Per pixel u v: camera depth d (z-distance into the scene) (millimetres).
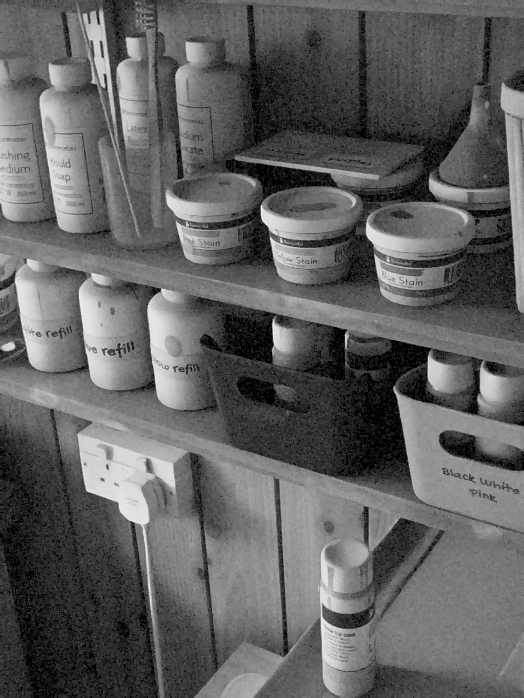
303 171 998
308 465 831
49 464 1409
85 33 774
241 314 1115
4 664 1546
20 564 1551
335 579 694
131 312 934
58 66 854
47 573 1523
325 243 767
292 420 814
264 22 953
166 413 927
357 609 701
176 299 894
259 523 1236
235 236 819
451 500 768
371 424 817
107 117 814
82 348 1004
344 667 724
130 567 1409
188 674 1440
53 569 1510
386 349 834
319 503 1171
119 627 1482
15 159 912
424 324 720
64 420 1352
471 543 884
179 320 887
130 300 929
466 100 882
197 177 854
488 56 859
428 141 916
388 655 774
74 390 973
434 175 826
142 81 943
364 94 933
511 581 839
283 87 971
